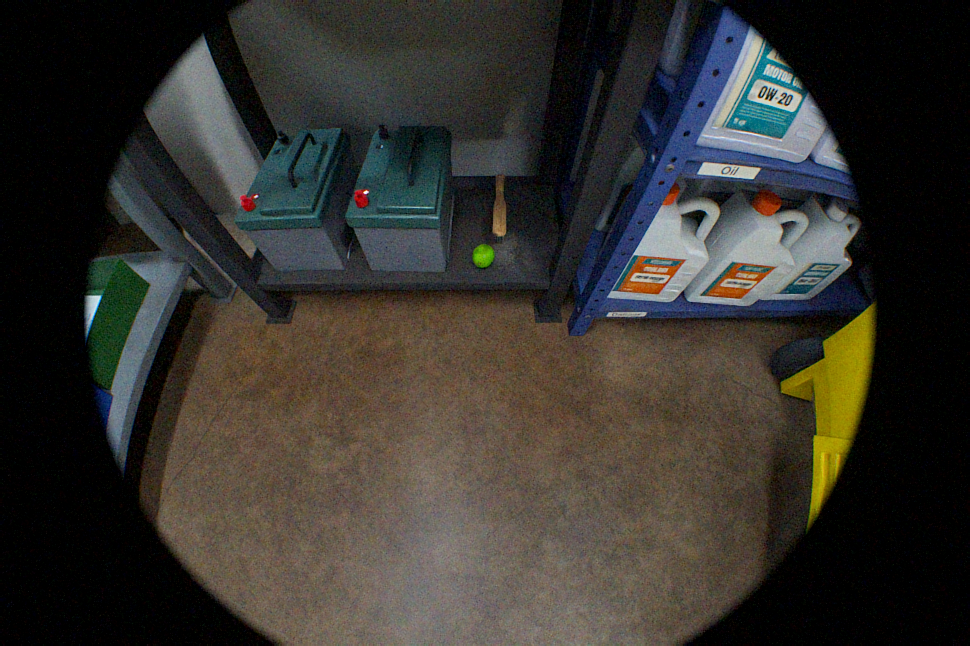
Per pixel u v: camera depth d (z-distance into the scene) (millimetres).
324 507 657
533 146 905
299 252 701
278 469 691
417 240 666
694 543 620
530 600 579
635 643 530
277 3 572
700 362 822
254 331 857
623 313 767
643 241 600
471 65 720
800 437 719
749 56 307
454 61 712
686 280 684
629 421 750
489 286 757
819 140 395
